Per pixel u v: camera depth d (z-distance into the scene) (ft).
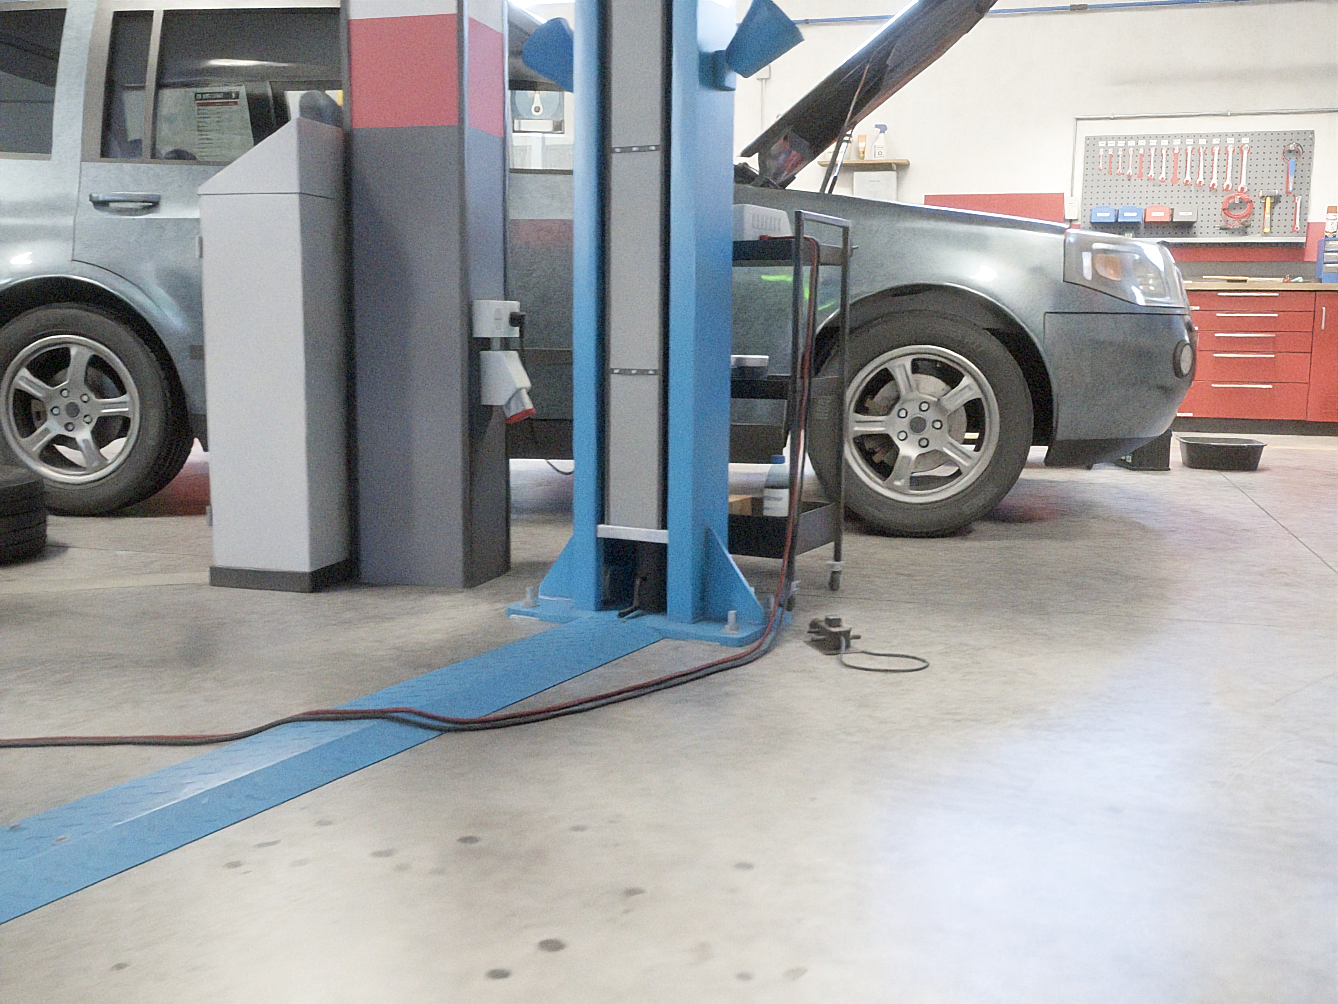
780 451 13.048
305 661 8.019
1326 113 27.039
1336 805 5.769
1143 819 5.580
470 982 4.143
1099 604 9.919
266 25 15.439
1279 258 27.620
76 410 13.635
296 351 9.793
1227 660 8.279
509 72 17.321
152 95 13.331
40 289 14.065
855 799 5.780
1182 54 27.622
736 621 8.895
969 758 6.346
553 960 4.292
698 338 8.635
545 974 4.199
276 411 9.903
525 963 4.270
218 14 13.529
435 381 10.074
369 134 9.961
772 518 9.438
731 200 8.920
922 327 12.580
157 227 13.184
